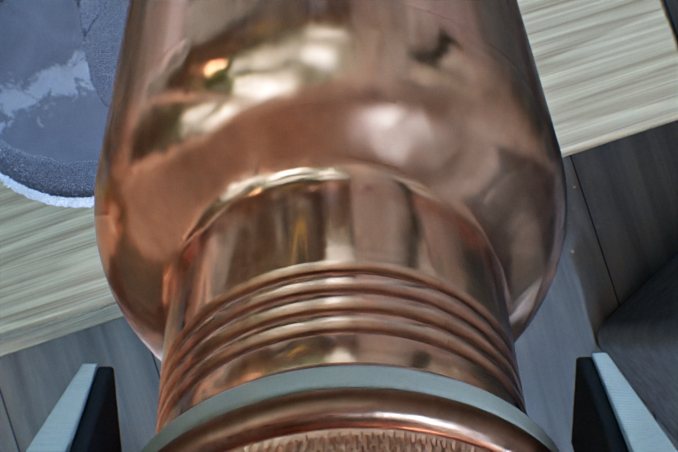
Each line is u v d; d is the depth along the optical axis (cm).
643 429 14.3
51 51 57.2
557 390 154.8
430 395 14.2
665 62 76.3
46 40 57.3
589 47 76.0
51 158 56.8
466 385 14.7
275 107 18.0
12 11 57.2
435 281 16.7
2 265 71.8
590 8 76.2
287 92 18.0
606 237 157.1
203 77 18.5
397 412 13.9
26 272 71.9
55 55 57.2
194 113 18.3
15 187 55.5
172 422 14.9
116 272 19.8
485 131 18.5
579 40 76.0
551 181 19.6
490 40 19.7
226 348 15.9
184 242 18.5
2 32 57.1
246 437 13.9
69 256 72.2
